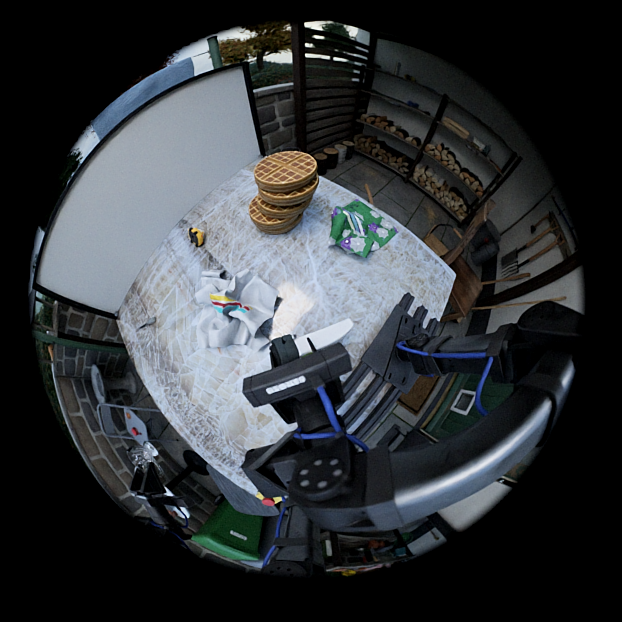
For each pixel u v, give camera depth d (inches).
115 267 15.23
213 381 16.77
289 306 18.95
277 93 28.23
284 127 44.65
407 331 16.27
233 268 20.20
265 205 17.42
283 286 19.53
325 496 2.22
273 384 6.37
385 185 70.51
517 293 27.20
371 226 21.44
